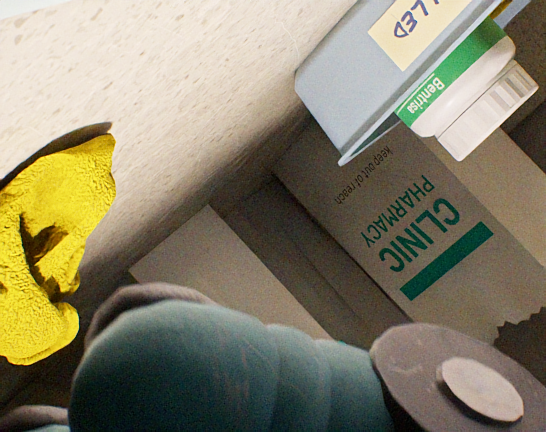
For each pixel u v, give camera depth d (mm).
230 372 59
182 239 685
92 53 286
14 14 215
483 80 522
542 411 68
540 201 738
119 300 67
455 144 539
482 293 742
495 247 715
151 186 503
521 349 914
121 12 277
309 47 519
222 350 60
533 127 809
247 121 557
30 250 360
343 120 528
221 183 668
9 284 327
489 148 741
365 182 757
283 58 493
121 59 310
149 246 653
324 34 521
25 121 290
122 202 481
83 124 335
